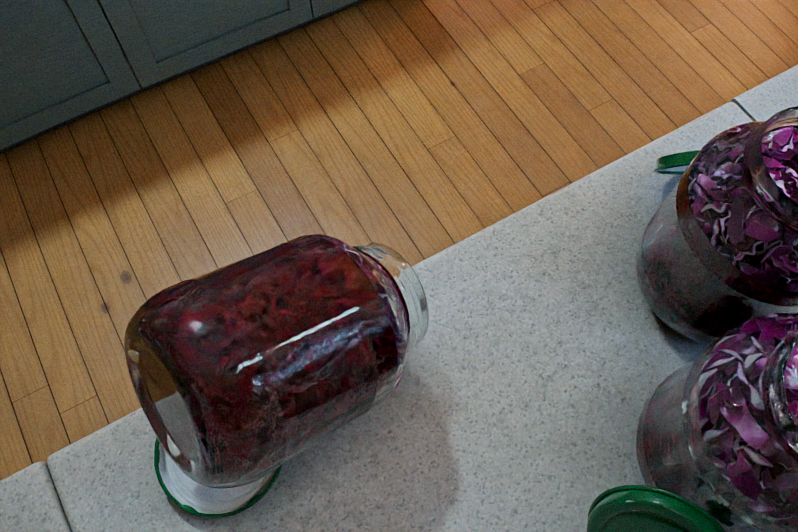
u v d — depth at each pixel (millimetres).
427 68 1773
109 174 1618
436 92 1738
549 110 1714
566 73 1768
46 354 1417
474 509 428
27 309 1462
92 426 1351
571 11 1867
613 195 533
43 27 1352
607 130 1687
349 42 1811
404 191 1604
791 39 1836
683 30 1841
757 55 1806
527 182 1618
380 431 449
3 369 1401
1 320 1450
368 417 453
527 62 1784
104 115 1696
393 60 1784
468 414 454
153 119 1691
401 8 1867
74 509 425
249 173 1623
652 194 533
